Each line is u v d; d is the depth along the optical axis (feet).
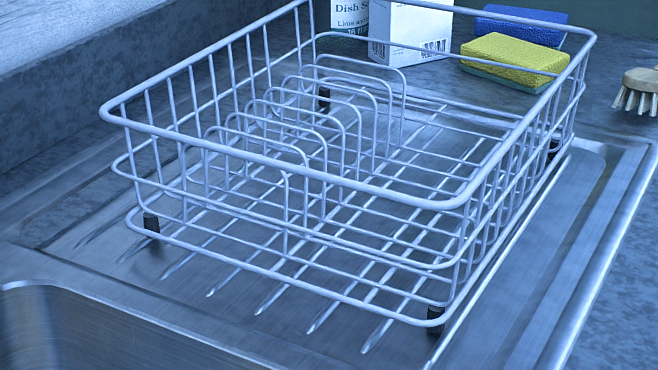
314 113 2.408
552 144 2.826
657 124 3.067
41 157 2.862
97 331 2.251
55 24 2.879
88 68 2.988
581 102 3.226
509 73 3.320
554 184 2.729
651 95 3.121
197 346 2.082
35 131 2.841
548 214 2.577
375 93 3.280
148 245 2.439
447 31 3.543
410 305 2.204
